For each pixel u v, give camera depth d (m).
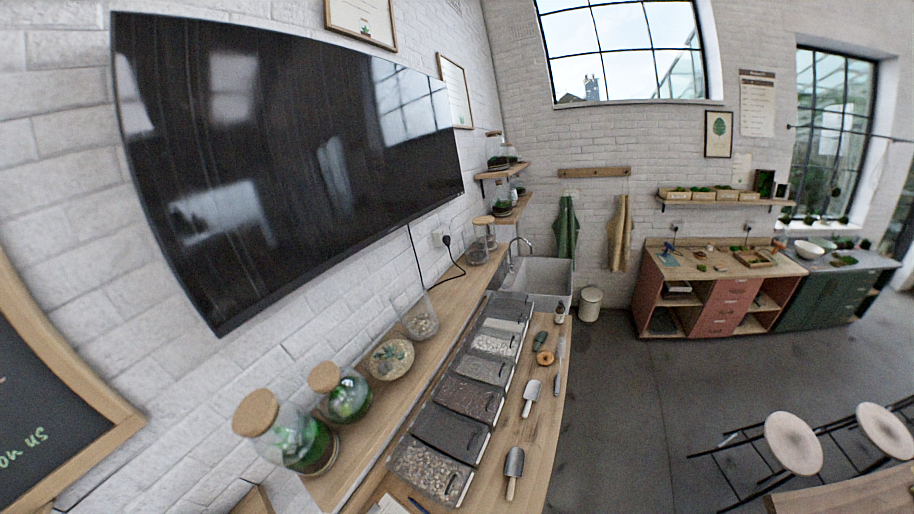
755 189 0.878
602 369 1.384
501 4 1.257
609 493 0.515
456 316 0.627
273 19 0.206
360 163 0.448
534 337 1.024
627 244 1.585
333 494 0.145
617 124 1.364
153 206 0.089
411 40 0.629
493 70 1.564
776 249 0.787
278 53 0.216
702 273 1.040
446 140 0.806
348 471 0.192
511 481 0.376
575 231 1.885
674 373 1.067
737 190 0.918
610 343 1.608
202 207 0.155
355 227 0.443
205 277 0.155
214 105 0.147
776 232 0.872
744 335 0.964
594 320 1.906
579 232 1.842
